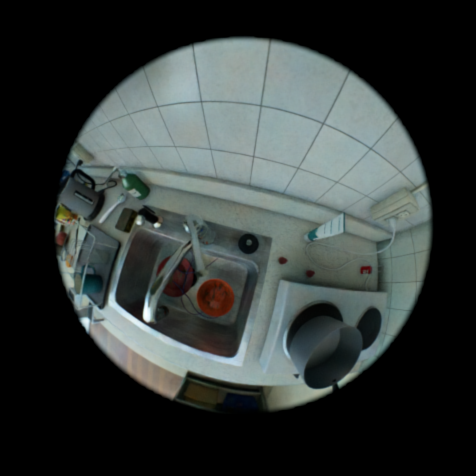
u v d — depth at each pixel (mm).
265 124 169
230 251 353
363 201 248
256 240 361
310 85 92
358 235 387
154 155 290
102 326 740
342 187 239
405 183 136
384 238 333
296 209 359
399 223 245
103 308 242
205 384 630
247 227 386
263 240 370
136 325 247
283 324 226
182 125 193
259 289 318
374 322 201
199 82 113
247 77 102
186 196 419
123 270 314
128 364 613
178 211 396
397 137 84
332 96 93
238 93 127
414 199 134
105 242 330
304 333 188
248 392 612
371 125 98
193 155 273
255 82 108
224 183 337
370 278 331
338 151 167
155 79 97
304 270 343
